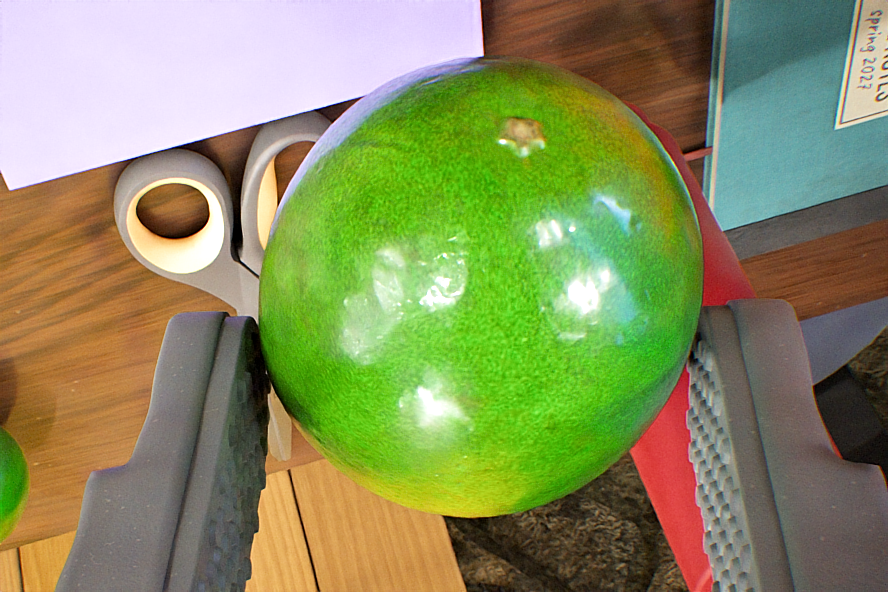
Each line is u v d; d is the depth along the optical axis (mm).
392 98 171
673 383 179
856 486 156
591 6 513
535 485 178
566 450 173
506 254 159
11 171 505
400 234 162
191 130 506
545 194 159
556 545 1408
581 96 167
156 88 488
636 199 163
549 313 161
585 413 169
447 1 484
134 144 506
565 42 523
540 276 160
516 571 1397
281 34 481
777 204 600
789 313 181
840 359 1248
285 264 176
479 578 1399
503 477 175
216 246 553
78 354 607
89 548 161
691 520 417
